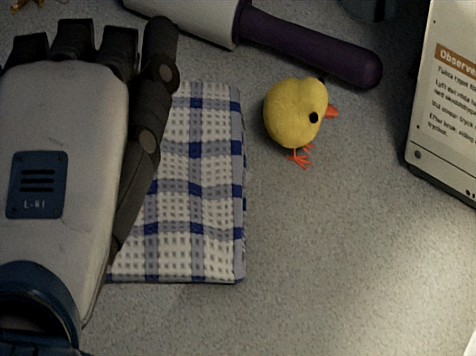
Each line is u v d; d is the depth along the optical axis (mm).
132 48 801
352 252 930
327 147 985
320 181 966
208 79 1018
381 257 929
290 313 897
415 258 930
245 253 924
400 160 982
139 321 886
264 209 948
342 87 1022
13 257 672
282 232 936
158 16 815
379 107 1012
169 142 945
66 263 675
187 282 907
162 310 892
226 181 929
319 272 918
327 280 914
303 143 949
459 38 866
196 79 1017
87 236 686
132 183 733
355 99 1015
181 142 949
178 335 881
